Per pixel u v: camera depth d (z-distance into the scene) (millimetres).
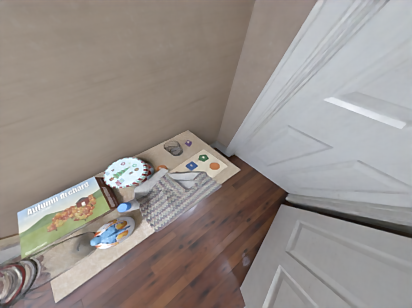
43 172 343
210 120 702
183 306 720
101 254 339
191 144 548
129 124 376
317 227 636
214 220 964
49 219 343
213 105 576
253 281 710
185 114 505
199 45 294
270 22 291
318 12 227
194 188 423
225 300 732
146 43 232
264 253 791
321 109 403
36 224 336
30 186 358
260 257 794
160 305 723
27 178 329
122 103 305
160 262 829
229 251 858
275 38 307
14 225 470
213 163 489
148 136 486
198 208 1013
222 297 739
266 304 573
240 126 689
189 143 543
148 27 214
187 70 333
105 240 282
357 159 442
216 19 267
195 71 352
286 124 545
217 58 358
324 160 546
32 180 344
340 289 422
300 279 532
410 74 246
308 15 236
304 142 551
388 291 345
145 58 252
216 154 518
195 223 954
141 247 874
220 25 283
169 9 210
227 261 829
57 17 156
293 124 520
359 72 289
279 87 380
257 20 305
